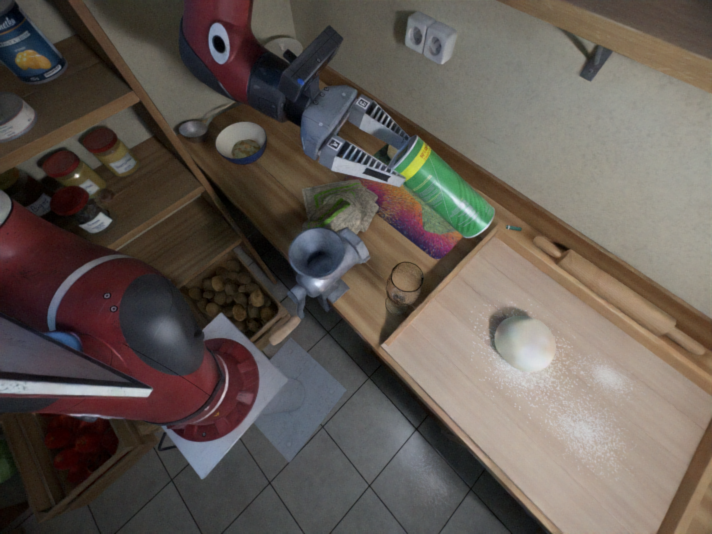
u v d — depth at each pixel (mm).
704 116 477
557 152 683
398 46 814
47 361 235
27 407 279
